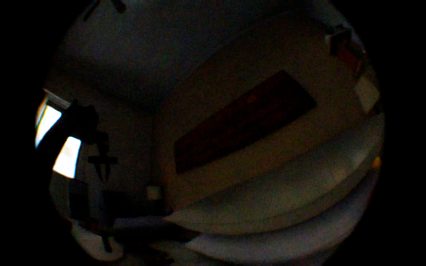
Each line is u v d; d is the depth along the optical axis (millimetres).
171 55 1333
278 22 758
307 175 108
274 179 163
